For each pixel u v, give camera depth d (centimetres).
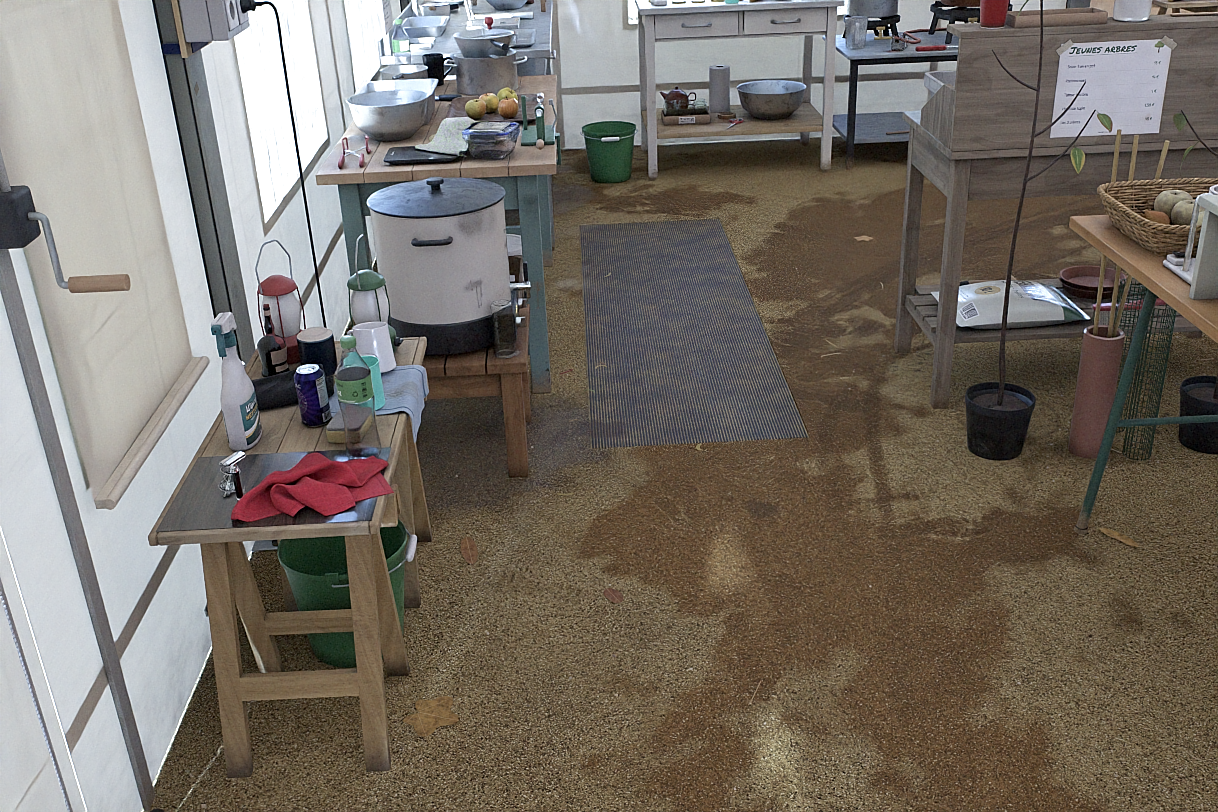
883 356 403.1
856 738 237.1
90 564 205.7
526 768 233.0
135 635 227.8
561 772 231.6
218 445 239.0
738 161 641.4
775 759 232.7
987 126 327.1
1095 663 255.2
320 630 249.5
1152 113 327.2
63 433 201.1
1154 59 321.0
